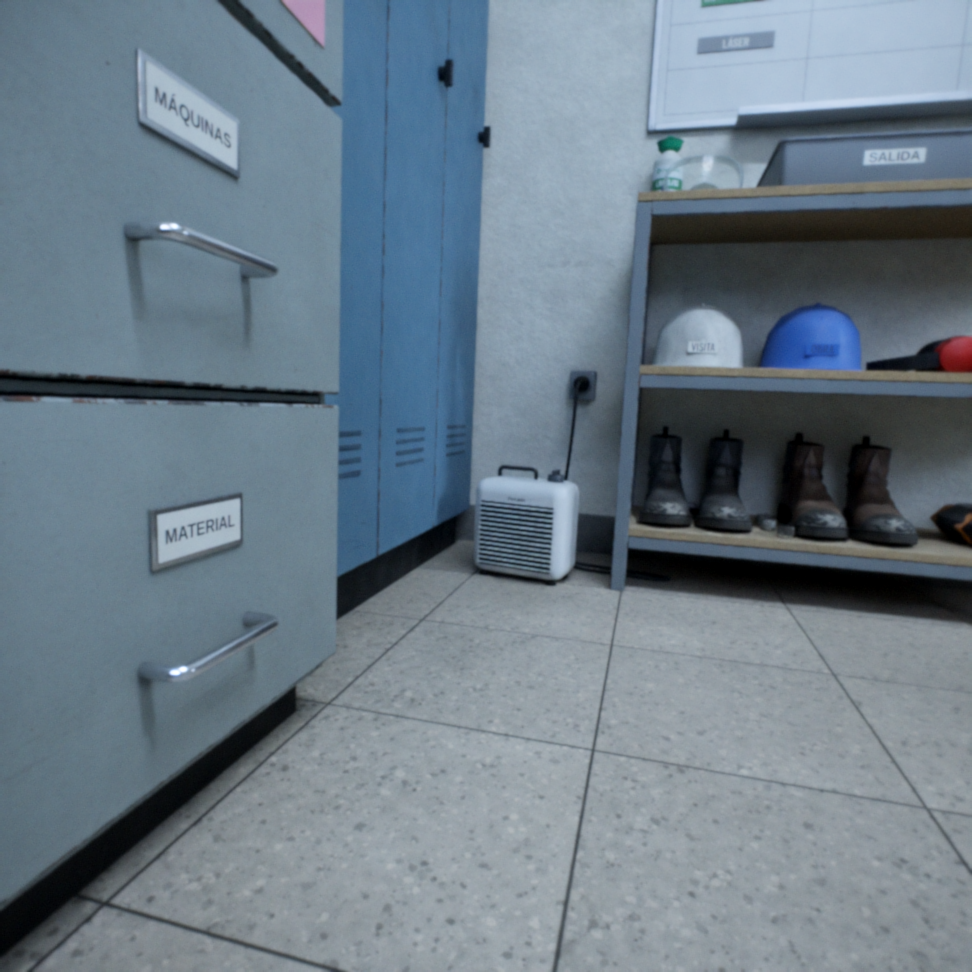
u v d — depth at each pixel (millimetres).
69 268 375
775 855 548
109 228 400
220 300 506
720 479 1412
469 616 1136
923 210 1225
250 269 523
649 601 1274
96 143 387
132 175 414
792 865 537
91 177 385
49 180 359
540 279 1643
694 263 1545
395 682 855
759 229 1394
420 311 1251
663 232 1448
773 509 1563
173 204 450
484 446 1733
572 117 1578
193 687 508
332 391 692
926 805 630
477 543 1405
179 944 434
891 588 1455
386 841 545
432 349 1334
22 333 350
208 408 501
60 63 360
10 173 337
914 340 1446
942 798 643
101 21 384
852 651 1044
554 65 1575
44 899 446
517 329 1673
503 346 1688
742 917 478
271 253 567
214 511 512
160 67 426
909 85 1382
